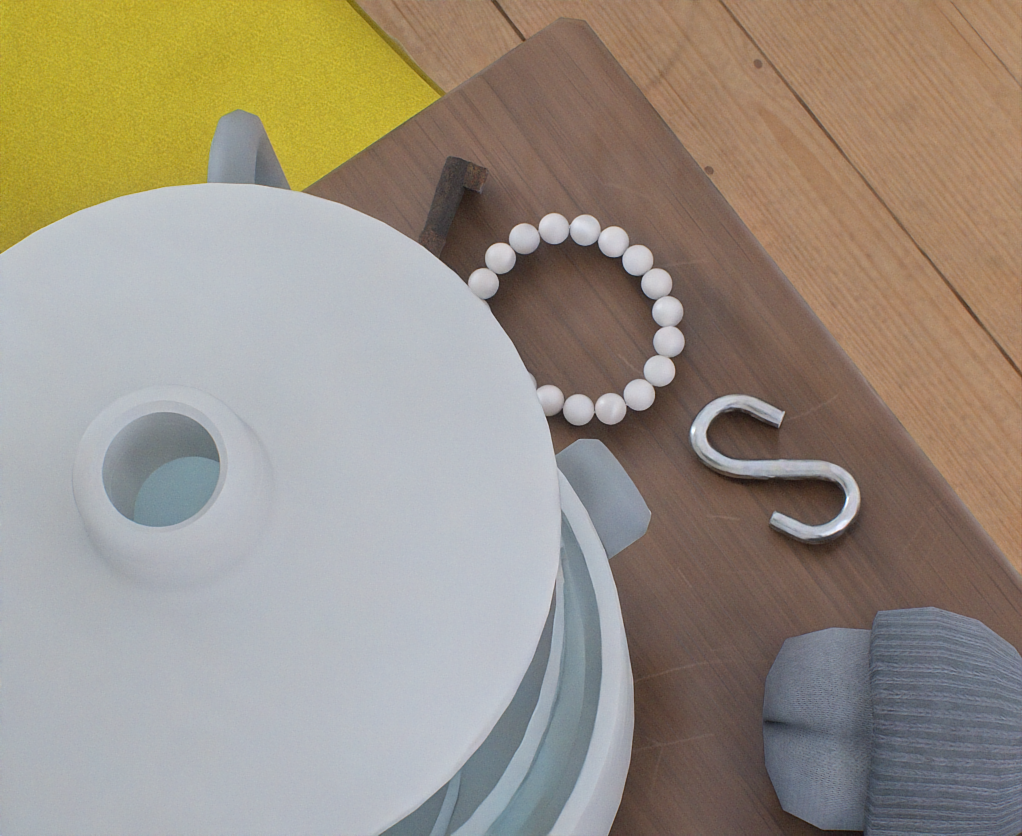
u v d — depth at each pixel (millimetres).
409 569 648
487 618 650
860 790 838
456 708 646
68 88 1347
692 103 1861
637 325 926
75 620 646
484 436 662
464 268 937
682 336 916
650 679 891
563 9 1888
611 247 926
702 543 903
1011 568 897
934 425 1783
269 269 675
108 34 1356
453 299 676
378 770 642
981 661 835
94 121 1344
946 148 1837
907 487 903
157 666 642
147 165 1334
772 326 923
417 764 643
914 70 1855
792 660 849
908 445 908
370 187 948
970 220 1821
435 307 674
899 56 1859
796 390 916
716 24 1876
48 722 646
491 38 1886
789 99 1856
